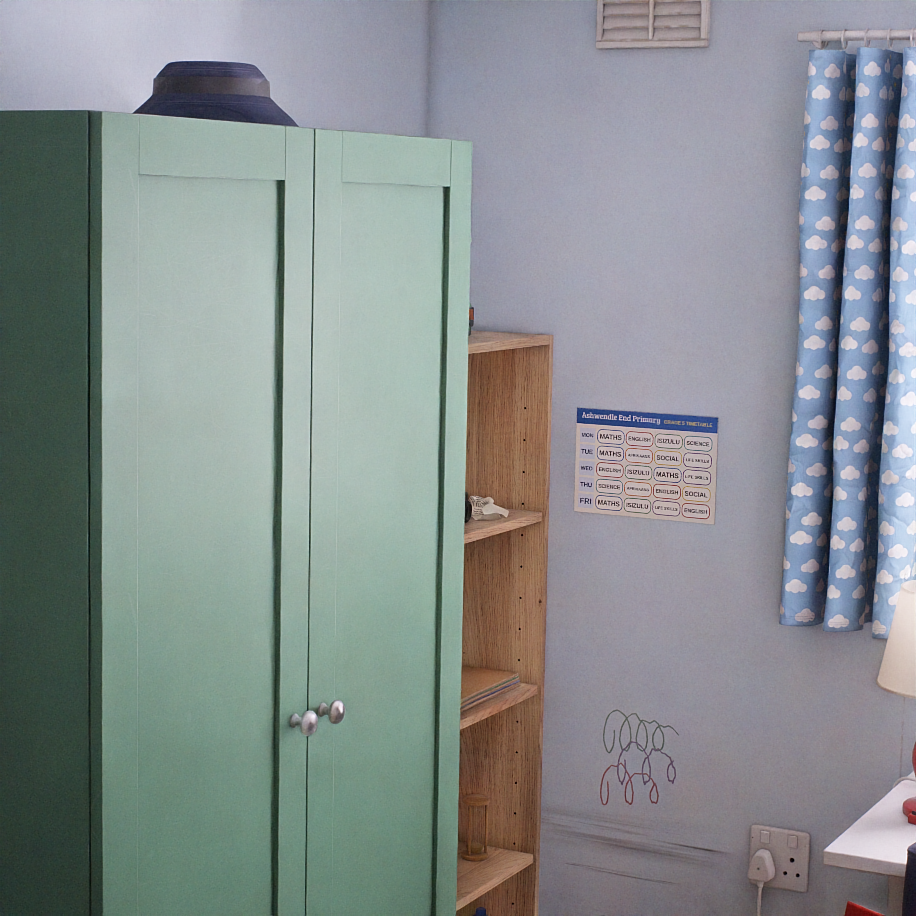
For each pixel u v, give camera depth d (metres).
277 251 2.664
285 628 2.736
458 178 3.080
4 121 2.369
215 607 2.598
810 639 3.900
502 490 4.108
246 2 3.561
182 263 2.478
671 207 3.945
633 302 4.001
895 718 3.837
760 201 3.860
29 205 2.364
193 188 2.487
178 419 2.495
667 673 4.045
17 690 2.444
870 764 3.868
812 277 3.670
